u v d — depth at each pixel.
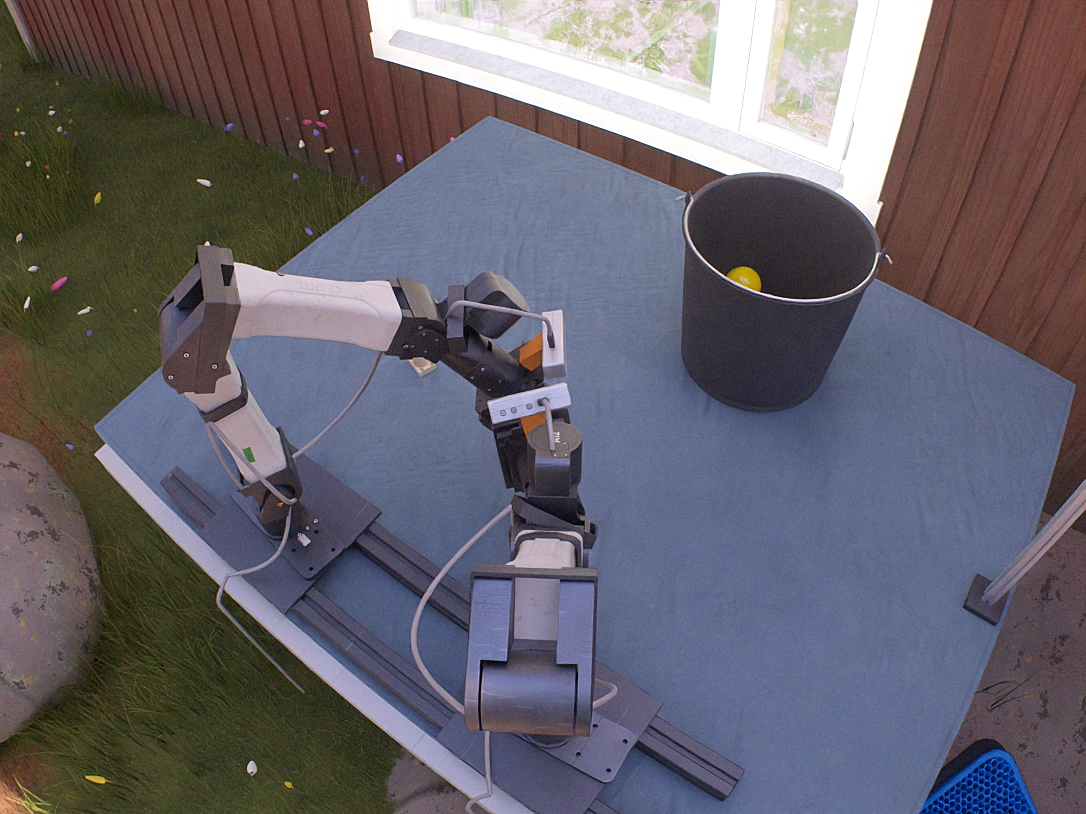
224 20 2.686
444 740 0.875
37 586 1.574
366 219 1.530
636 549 1.079
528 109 2.155
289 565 1.017
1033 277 1.572
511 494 1.137
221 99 3.109
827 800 0.854
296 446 1.194
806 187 1.162
